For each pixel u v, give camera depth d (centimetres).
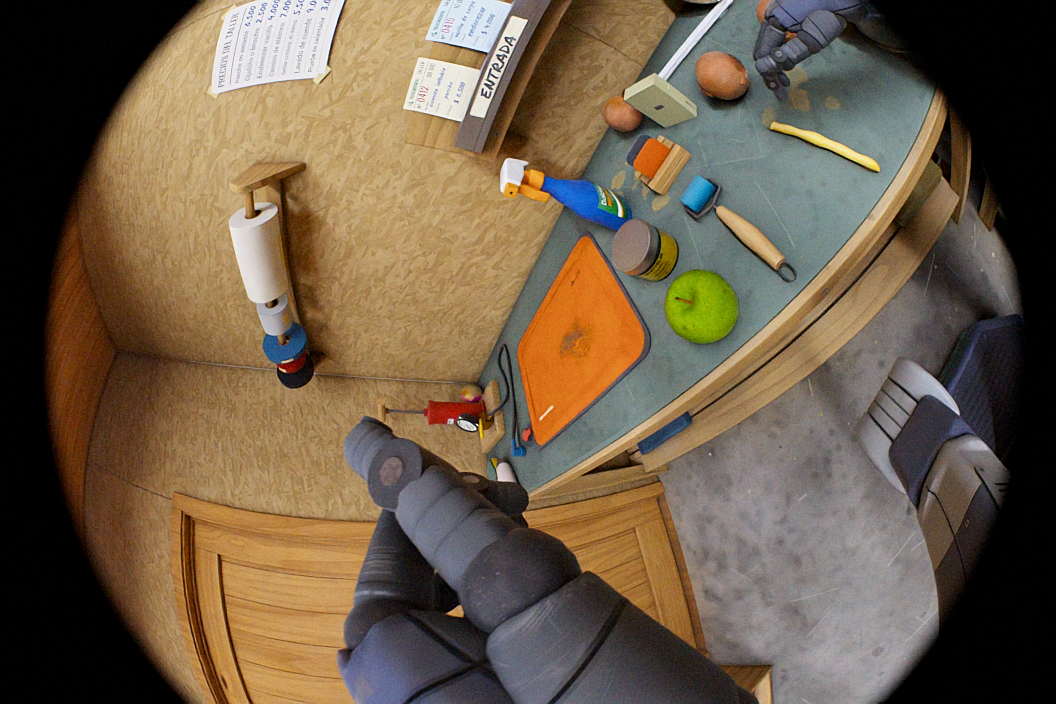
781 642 49.8
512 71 27.0
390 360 100.1
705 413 97.4
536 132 49.6
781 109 18.1
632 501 117.2
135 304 35.6
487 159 41.0
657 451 116.5
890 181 9.3
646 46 34.0
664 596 98.0
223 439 63.4
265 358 81.4
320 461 79.2
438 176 53.5
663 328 38.1
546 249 72.9
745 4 13.2
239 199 38.8
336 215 53.2
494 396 95.0
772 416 85.2
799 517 66.7
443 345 99.9
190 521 42.0
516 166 37.4
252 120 27.0
